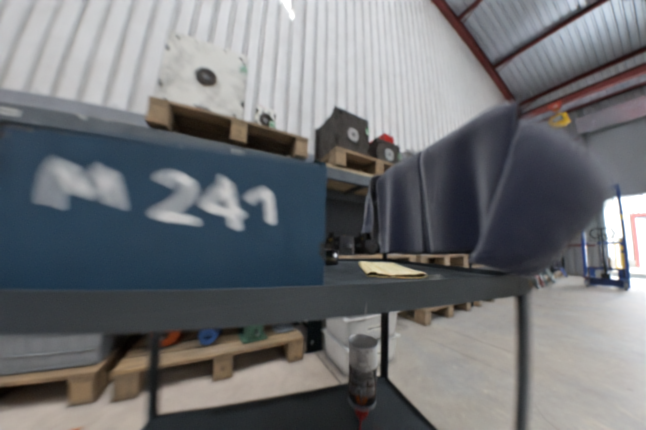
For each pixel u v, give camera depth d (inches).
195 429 20.27
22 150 7.15
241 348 41.85
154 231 8.59
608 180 10.03
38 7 47.84
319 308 9.08
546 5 145.28
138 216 8.43
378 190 33.16
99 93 55.12
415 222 24.57
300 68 91.60
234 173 9.97
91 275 7.66
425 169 22.92
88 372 30.01
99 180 8.03
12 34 45.01
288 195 10.79
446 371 42.88
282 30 87.20
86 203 7.82
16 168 7.04
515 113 13.57
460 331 64.33
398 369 44.10
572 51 167.77
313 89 94.00
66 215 7.54
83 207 7.77
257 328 45.79
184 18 67.88
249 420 21.99
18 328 5.78
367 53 113.08
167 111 39.52
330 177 58.34
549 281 154.99
